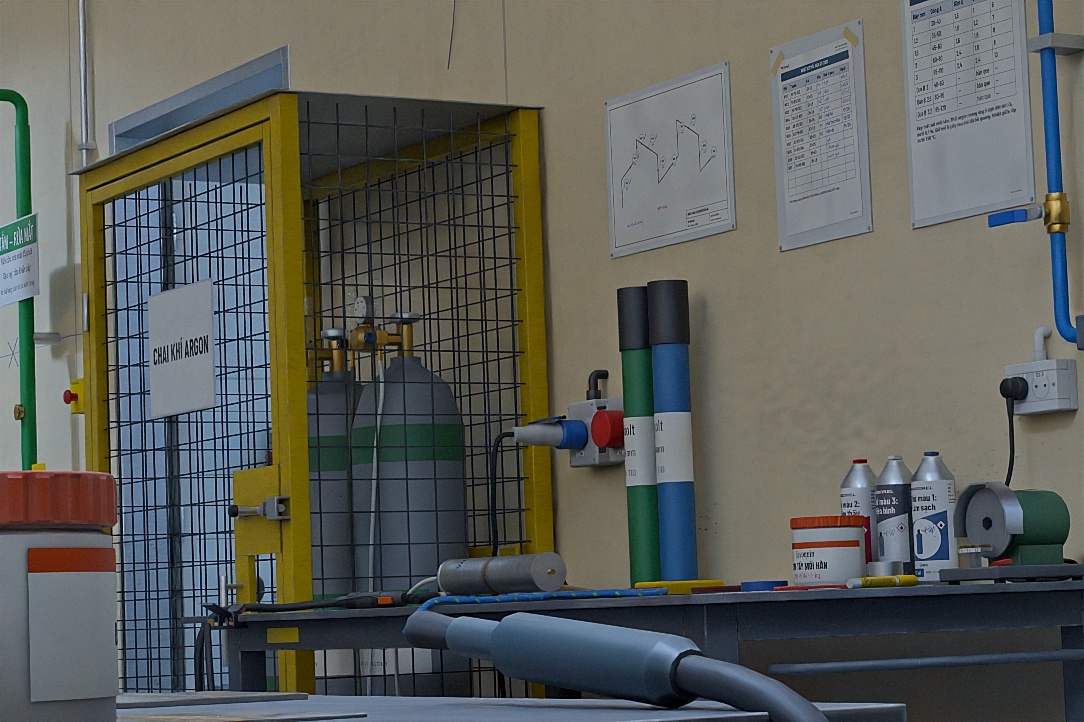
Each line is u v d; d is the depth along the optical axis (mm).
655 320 4880
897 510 4311
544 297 5431
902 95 4475
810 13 4692
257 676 4815
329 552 5567
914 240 4444
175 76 6998
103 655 849
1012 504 3890
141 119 7173
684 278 5010
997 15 4269
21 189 7585
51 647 831
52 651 831
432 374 5273
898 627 3736
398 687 5082
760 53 4816
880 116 4524
